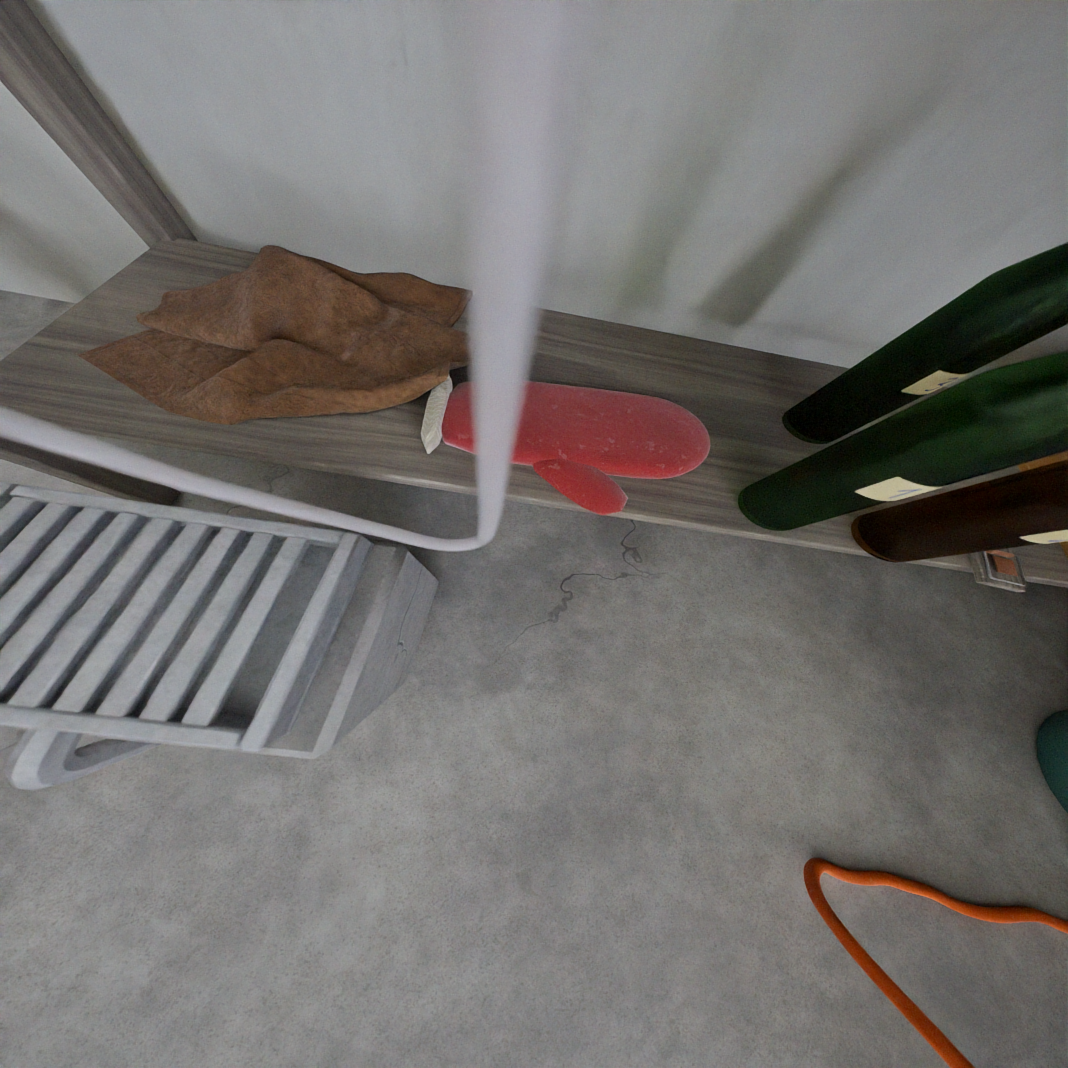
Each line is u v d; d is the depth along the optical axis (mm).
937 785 484
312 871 369
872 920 411
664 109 325
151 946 334
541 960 362
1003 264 409
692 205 392
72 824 362
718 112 322
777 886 414
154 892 349
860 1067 358
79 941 329
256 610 208
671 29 282
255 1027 321
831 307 484
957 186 350
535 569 547
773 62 291
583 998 355
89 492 511
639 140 347
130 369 333
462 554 542
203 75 342
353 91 339
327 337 376
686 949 380
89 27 321
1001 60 276
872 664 549
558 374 410
